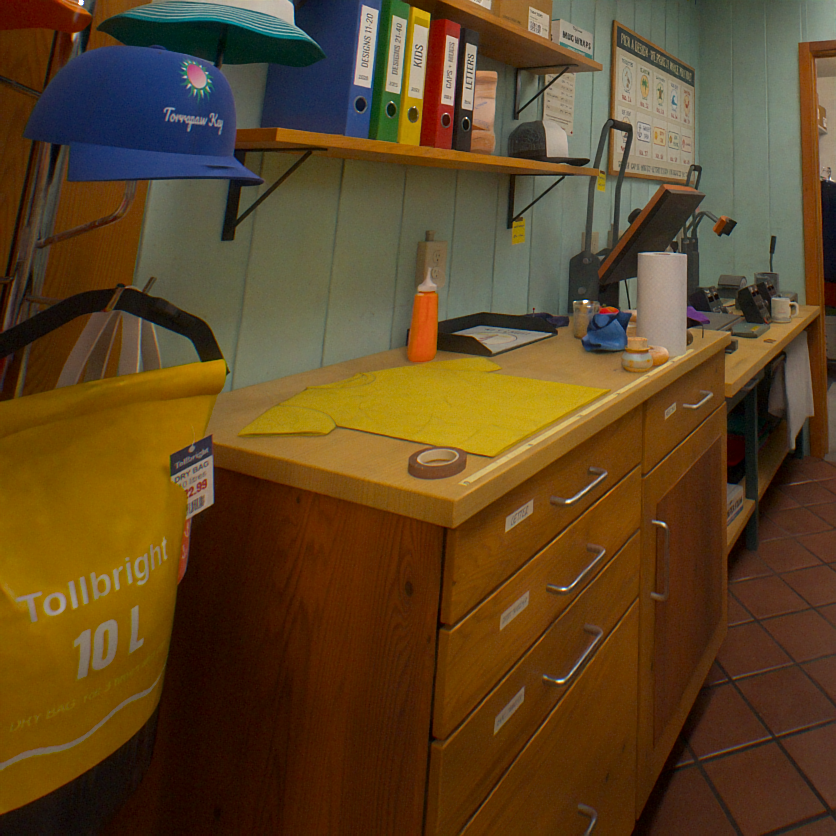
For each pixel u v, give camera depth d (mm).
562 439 1031
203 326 769
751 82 3830
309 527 881
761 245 3633
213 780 865
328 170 1463
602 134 2344
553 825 969
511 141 2056
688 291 2772
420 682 777
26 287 729
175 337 1149
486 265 1962
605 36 2805
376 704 794
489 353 1539
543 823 946
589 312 1766
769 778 1448
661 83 3328
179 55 693
